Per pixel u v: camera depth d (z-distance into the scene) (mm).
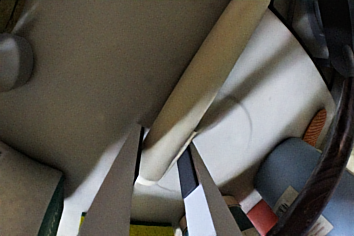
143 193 104
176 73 76
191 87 61
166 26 65
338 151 50
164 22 63
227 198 130
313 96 131
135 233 103
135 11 57
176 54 72
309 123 150
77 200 89
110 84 68
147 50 67
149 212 117
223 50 57
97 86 66
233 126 103
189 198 60
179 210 128
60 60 55
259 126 113
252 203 184
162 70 73
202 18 67
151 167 69
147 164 69
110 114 74
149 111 80
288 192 96
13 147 58
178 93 64
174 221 136
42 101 58
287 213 57
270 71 95
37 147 65
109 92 69
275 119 117
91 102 68
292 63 99
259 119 110
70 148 73
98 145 78
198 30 70
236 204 125
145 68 70
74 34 52
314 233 57
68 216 94
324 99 147
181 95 63
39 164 63
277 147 130
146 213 117
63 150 72
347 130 50
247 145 117
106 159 83
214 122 96
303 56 101
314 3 115
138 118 79
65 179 79
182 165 75
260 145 124
